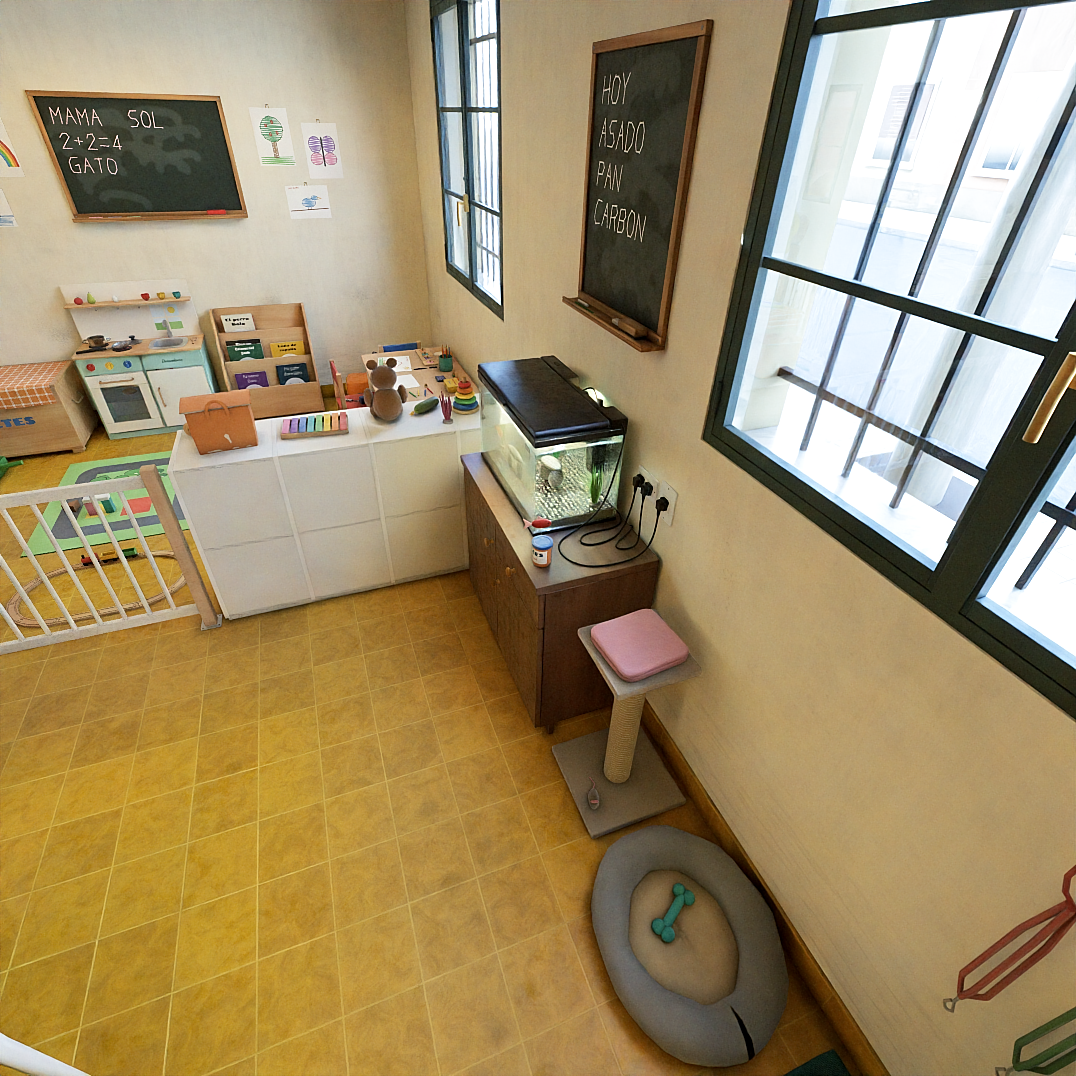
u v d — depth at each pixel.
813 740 1.334
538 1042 1.416
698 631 1.711
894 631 1.072
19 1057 1.095
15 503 2.004
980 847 0.992
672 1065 1.386
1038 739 0.869
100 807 1.868
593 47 1.606
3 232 3.400
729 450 1.426
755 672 1.490
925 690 1.034
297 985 1.499
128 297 3.753
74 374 3.845
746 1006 1.382
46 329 3.722
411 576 2.774
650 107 1.436
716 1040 1.335
